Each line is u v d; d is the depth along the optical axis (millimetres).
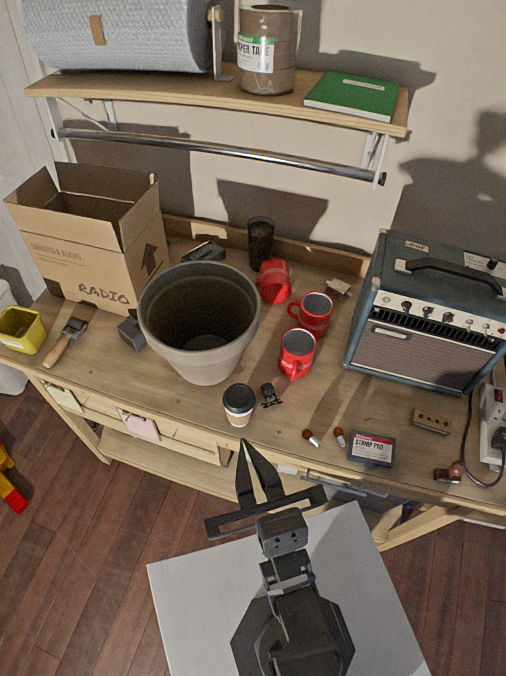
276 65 605
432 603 1314
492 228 901
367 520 1349
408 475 773
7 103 1043
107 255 845
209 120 925
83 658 1179
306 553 408
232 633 597
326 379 917
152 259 964
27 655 1163
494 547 1433
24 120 1070
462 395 862
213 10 596
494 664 1154
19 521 1478
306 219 1076
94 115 998
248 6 569
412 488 756
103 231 782
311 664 339
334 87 660
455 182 848
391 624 602
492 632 1228
